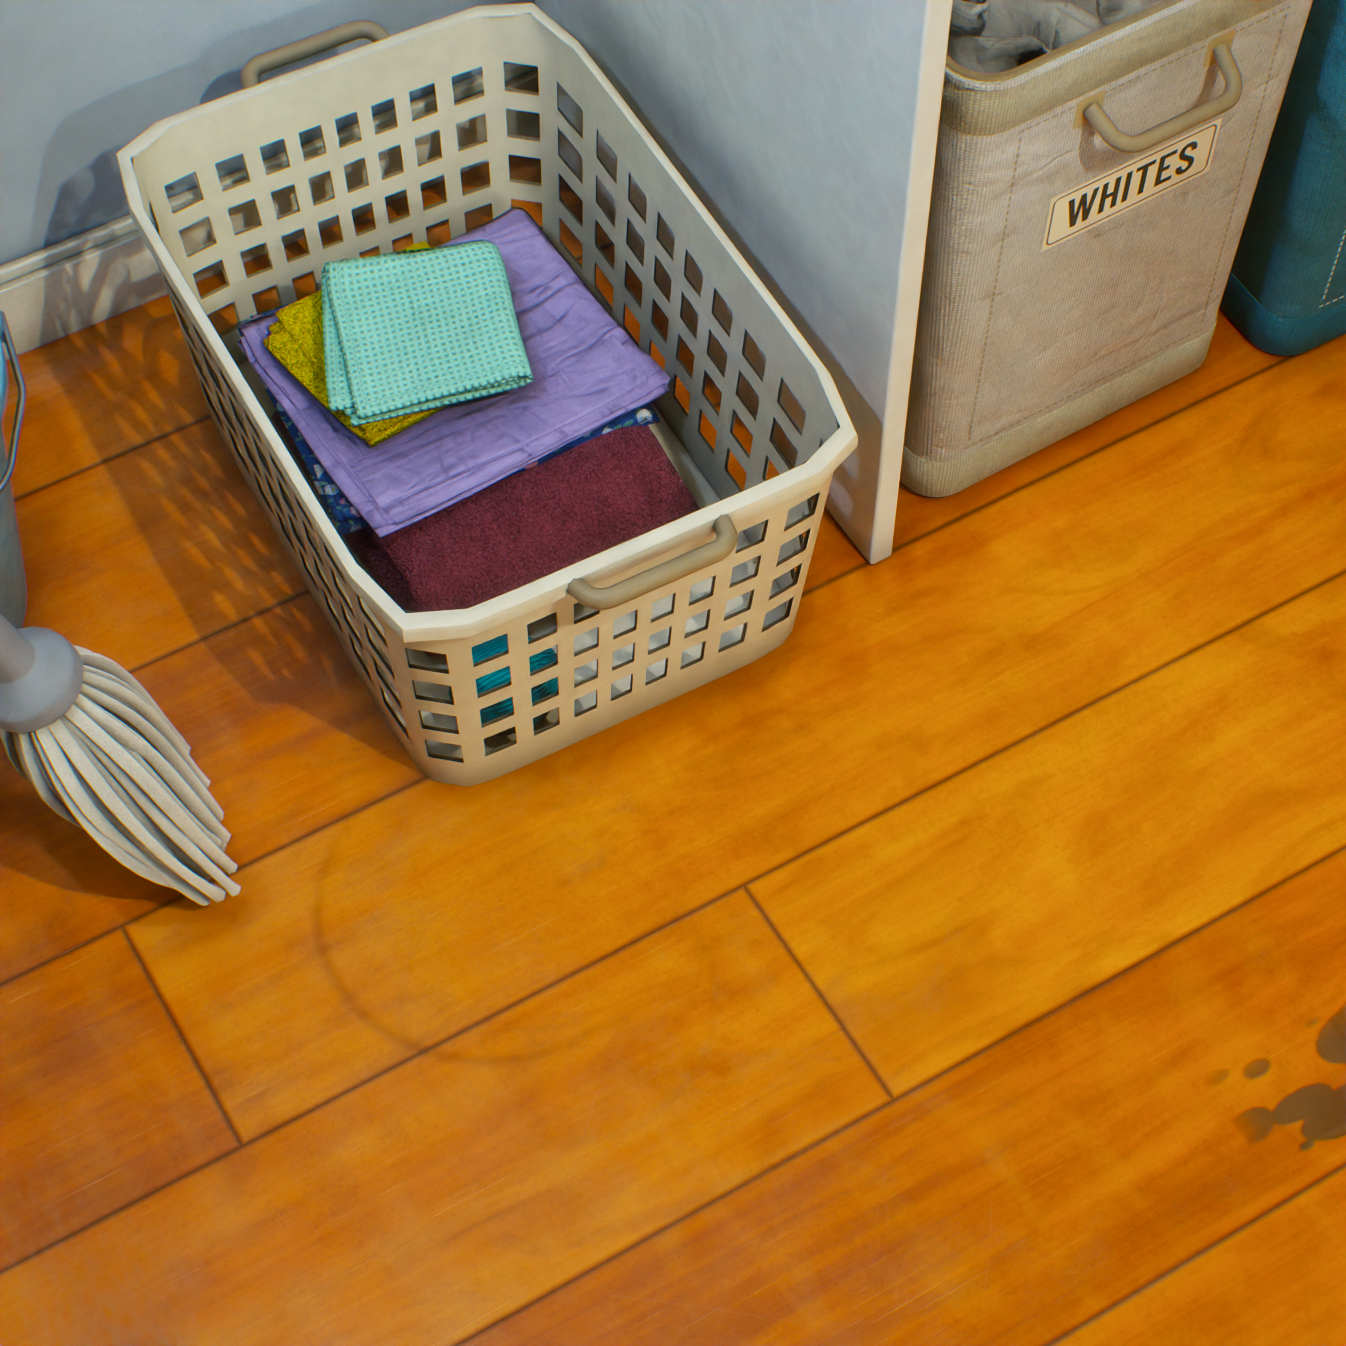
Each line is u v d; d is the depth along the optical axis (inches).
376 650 74.09
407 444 79.58
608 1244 69.61
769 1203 70.33
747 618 77.35
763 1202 70.34
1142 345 83.13
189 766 73.81
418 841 76.31
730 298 76.97
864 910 75.30
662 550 70.46
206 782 74.56
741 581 75.50
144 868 71.64
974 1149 71.29
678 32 77.23
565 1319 68.46
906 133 67.47
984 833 76.78
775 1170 70.85
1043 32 74.09
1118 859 76.37
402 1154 70.92
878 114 68.37
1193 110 71.94
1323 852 76.62
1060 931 75.03
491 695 73.19
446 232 89.53
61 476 83.46
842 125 70.47
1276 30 73.84
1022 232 74.22
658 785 77.50
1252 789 77.77
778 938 74.75
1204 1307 68.93
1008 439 82.63
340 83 80.41
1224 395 86.13
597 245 84.85
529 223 84.48
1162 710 79.26
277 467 75.39
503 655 71.89
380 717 78.64
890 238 70.88
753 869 75.98
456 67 82.19
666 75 79.38
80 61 79.48
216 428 84.64
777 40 71.70
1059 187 73.56
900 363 74.50
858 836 76.65
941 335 76.85
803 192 74.45
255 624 80.43
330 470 79.04
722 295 77.39
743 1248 69.61
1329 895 75.83
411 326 80.04
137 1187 70.27
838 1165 70.96
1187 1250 69.80
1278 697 79.59
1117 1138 71.54
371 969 73.99
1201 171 77.18
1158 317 82.36
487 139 84.74
